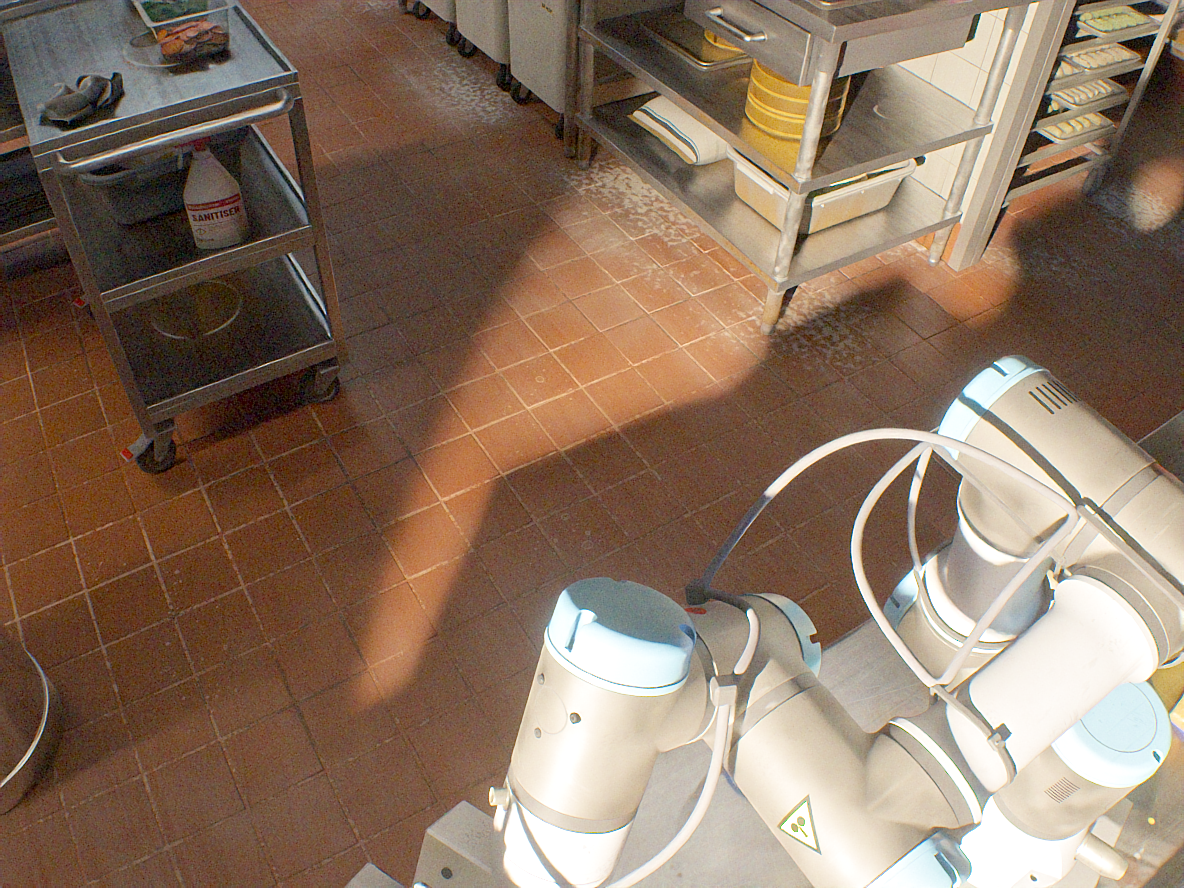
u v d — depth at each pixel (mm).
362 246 2764
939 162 2706
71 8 1942
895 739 407
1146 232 3042
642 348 2499
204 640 1841
